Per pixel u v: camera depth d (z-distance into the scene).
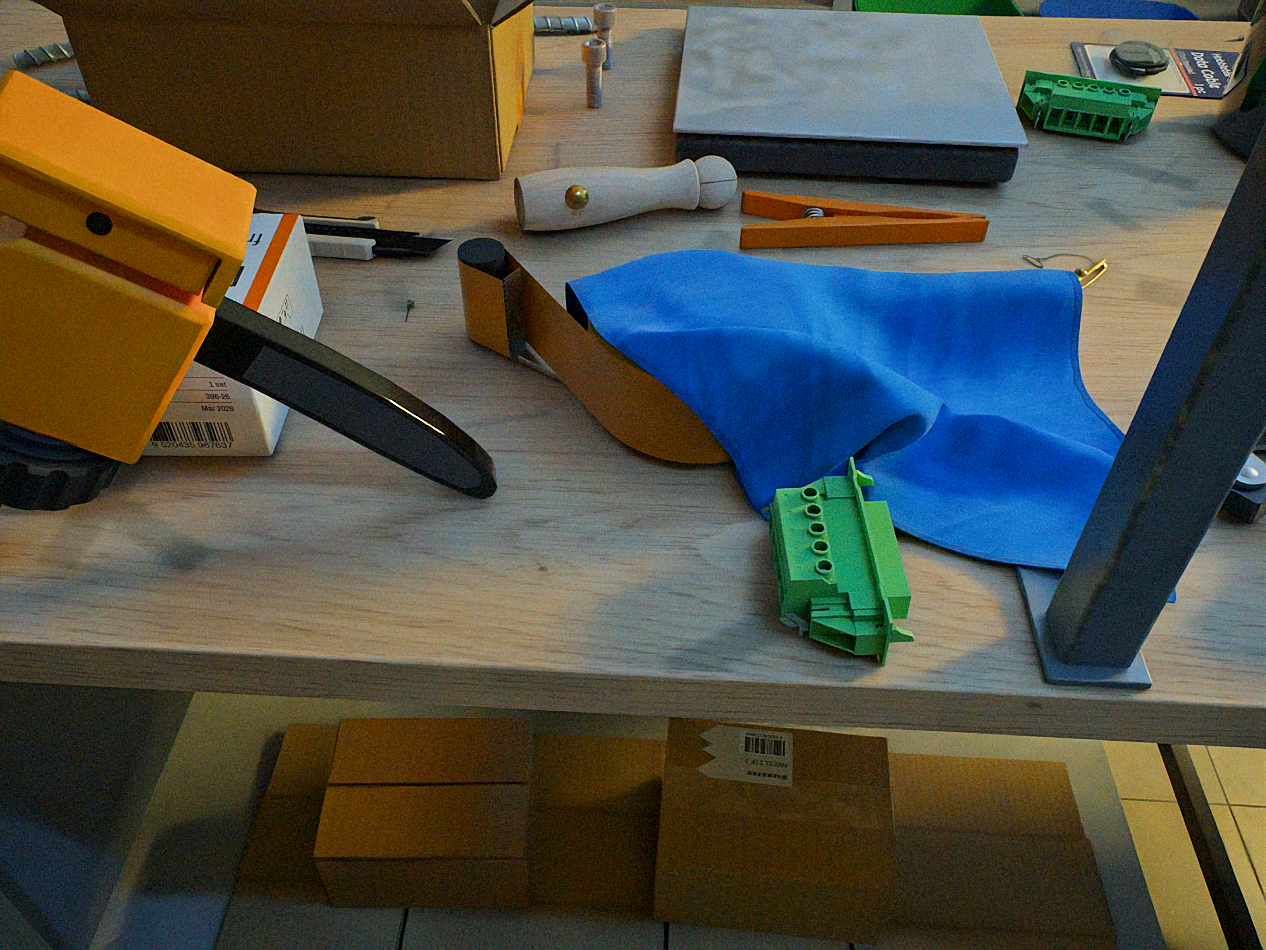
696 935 1.040
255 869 1.089
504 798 1.028
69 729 0.797
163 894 1.088
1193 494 0.351
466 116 0.674
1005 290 0.532
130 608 0.444
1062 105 0.736
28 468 0.403
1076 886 1.075
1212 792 1.344
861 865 0.967
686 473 0.503
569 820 1.128
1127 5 2.228
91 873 0.838
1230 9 2.274
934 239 0.647
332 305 0.602
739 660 0.425
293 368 0.424
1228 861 1.109
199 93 0.675
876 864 0.968
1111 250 0.643
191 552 0.467
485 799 1.027
